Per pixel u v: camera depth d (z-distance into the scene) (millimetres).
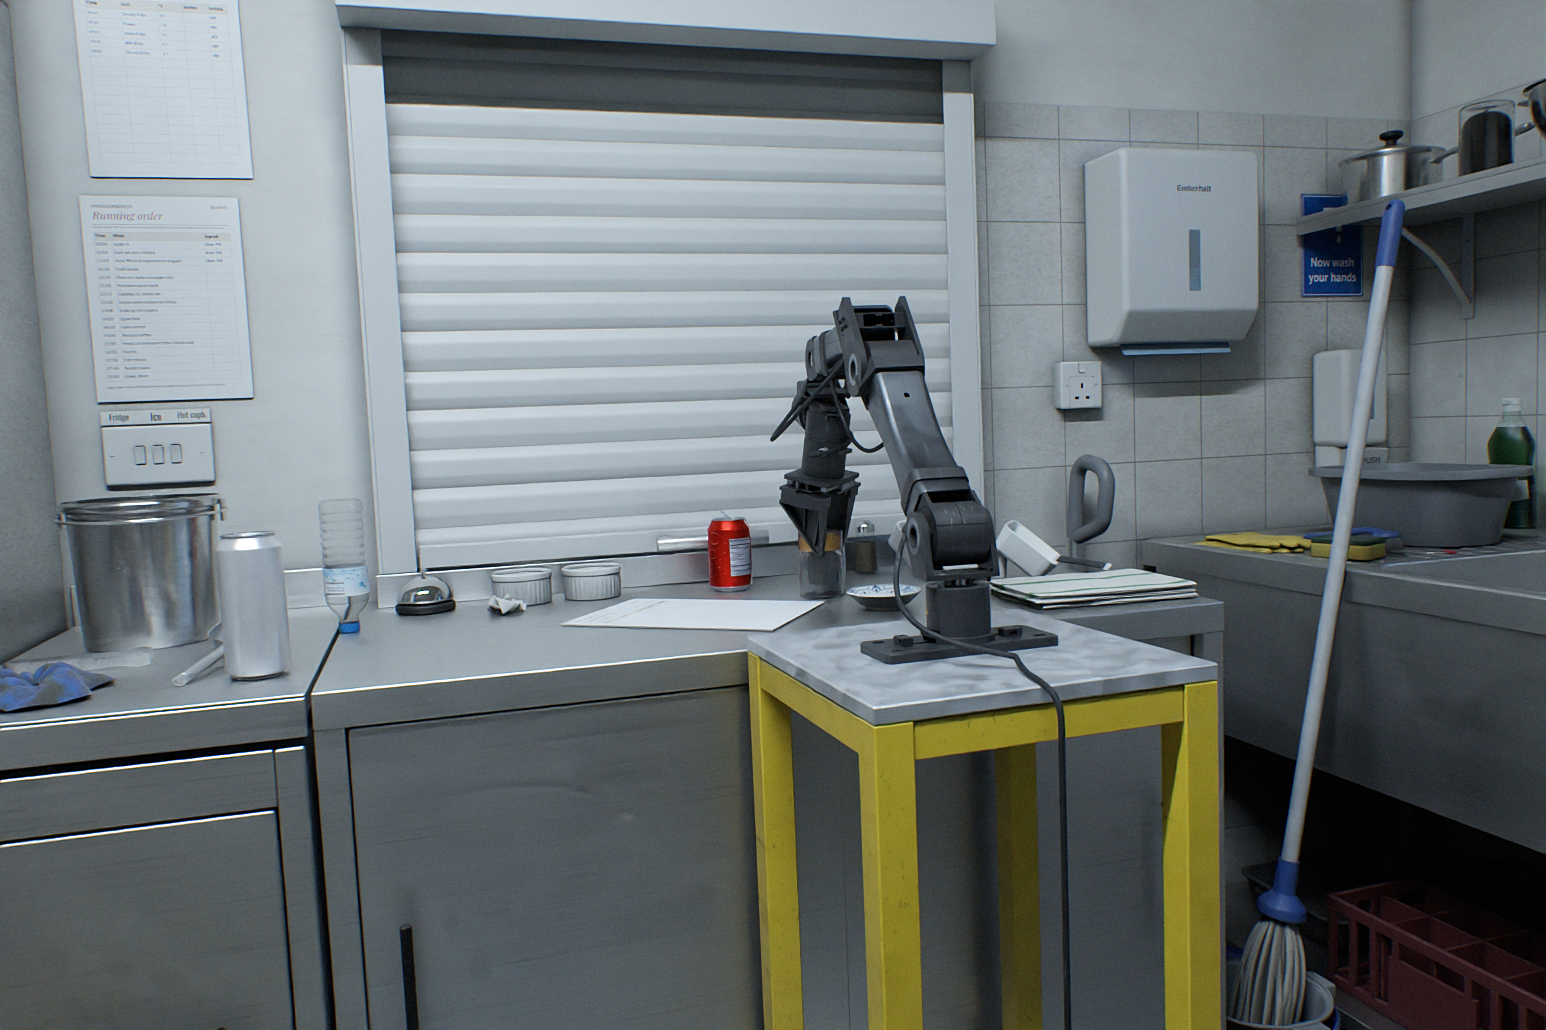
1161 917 1498
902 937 948
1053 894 1448
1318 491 2299
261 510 1735
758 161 1890
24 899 1095
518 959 1237
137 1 1639
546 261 1787
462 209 1755
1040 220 2079
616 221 1825
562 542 1777
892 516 1935
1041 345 2097
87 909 1111
